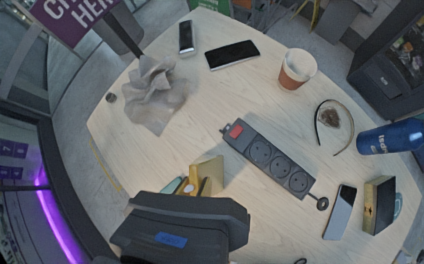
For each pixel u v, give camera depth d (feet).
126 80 1.232
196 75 1.184
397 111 3.029
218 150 1.029
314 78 1.128
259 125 1.056
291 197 0.917
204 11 1.408
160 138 1.071
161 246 0.207
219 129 1.027
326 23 4.244
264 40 1.247
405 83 2.225
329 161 0.957
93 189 3.927
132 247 0.178
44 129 3.996
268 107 1.085
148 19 5.841
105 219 3.636
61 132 4.639
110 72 5.133
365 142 0.844
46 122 4.366
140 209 0.306
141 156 1.044
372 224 0.664
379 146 0.697
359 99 4.235
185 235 0.245
